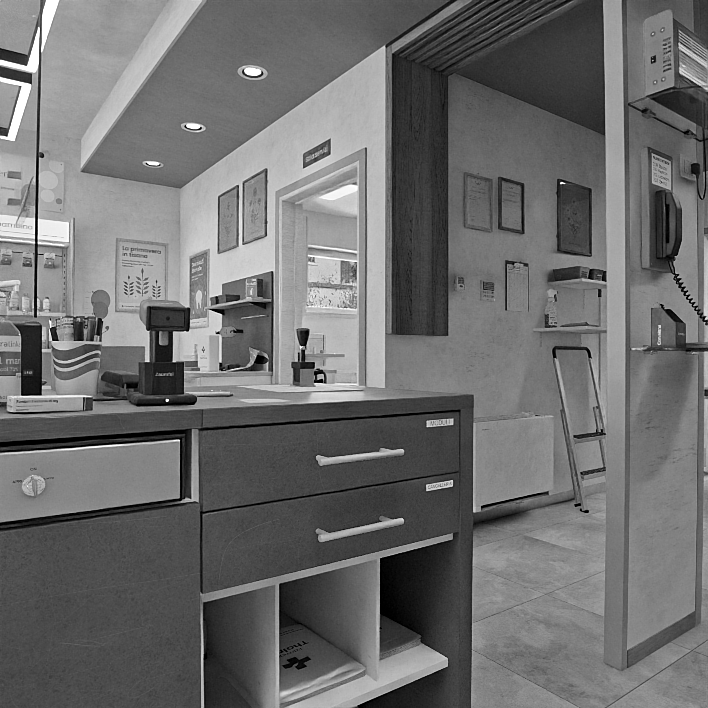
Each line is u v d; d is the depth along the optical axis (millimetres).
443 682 1237
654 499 1926
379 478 1078
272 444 948
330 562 1014
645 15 1907
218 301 4598
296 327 4070
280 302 4018
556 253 3964
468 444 1215
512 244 3691
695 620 2106
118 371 1121
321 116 3606
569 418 3823
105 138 4414
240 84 3541
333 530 1018
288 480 966
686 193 2066
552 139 3944
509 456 3366
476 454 3202
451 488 1188
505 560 2834
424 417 1145
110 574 799
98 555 790
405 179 3092
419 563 1303
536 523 3467
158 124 4153
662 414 1956
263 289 4200
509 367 3671
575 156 4102
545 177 3896
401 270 3075
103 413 795
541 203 3868
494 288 3559
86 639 780
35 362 1014
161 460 840
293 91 3639
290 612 1418
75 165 5199
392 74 3041
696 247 2110
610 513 1849
